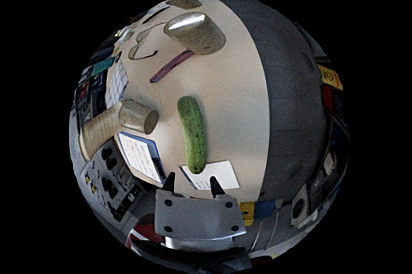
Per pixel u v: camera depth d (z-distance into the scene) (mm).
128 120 190
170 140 267
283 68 597
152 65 189
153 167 351
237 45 132
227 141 223
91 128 103
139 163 386
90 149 93
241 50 136
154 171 363
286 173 1028
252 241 722
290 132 830
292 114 754
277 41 444
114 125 204
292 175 1011
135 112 190
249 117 189
